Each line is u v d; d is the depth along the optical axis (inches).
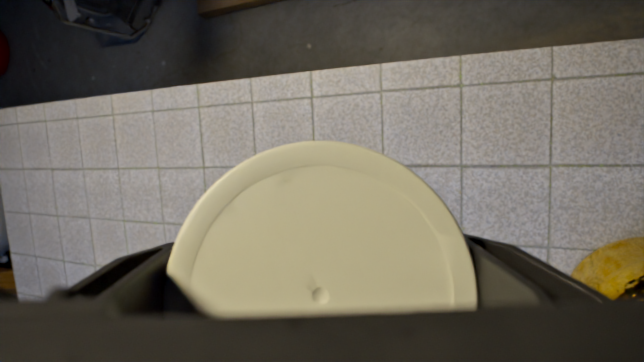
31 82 70.06
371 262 3.29
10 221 27.22
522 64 13.85
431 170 15.58
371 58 45.79
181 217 20.89
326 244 3.32
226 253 3.32
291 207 3.37
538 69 13.68
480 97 14.53
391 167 3.41
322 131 17.14
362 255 3.30
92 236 23.91
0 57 70.15
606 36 36.75
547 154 13.92
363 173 3.41
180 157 20.38
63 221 24.84
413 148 15.73
